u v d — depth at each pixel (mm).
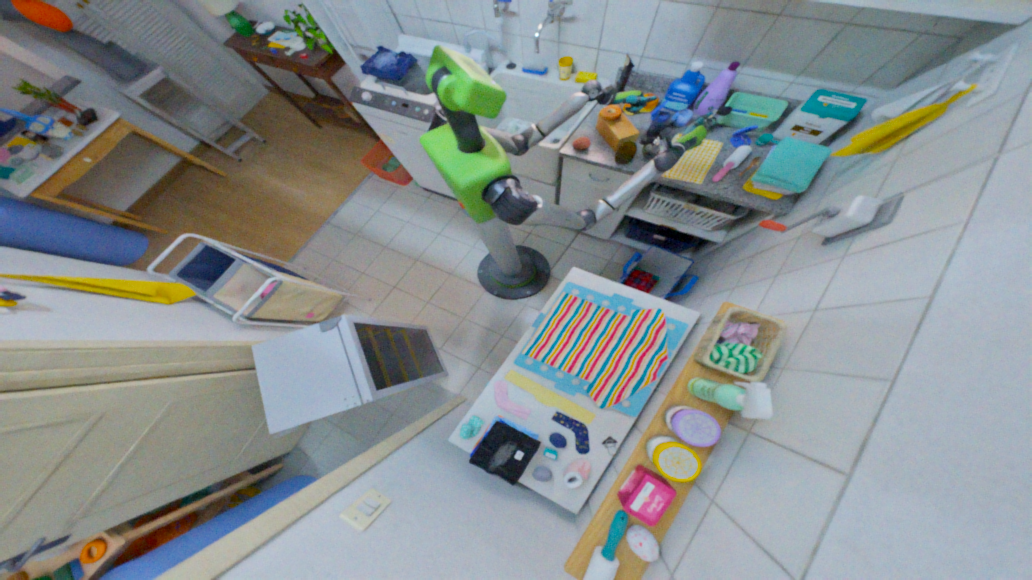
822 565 366
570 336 1144
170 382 1009
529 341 1157
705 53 1067
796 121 1034
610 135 1160
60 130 1877
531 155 1364
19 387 735
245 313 1449
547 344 1146
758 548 439
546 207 783
